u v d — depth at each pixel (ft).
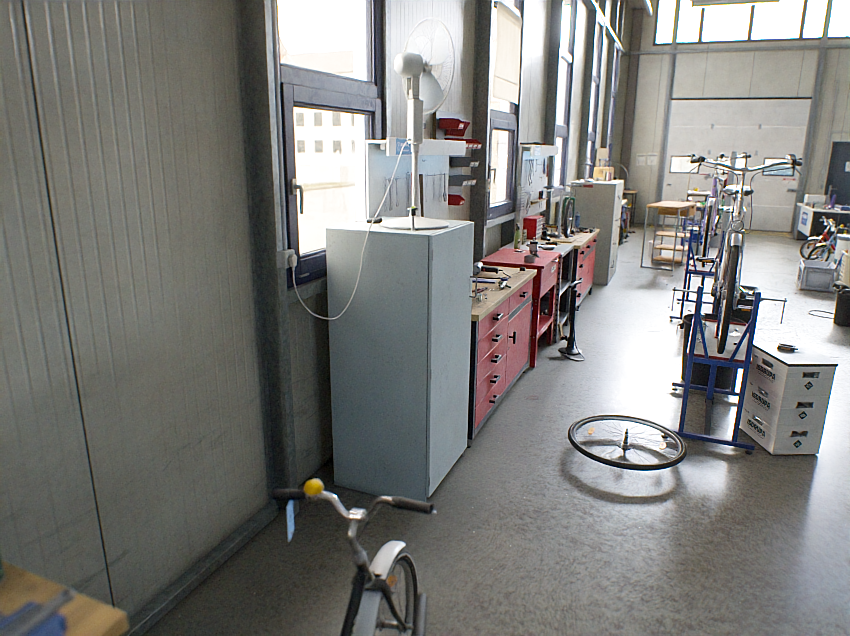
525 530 9.553
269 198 8.697
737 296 11.461
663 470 11.383
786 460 11.761
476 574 8.544
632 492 10.639
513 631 7.519
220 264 8.251
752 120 45.506
